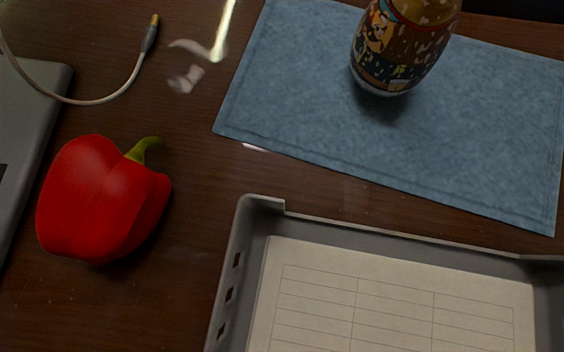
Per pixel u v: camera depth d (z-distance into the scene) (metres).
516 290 0.221
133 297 0.229
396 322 0.215
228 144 0.261
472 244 0.242
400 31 0.186
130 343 0.222
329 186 0.253
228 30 0.290
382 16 0.190
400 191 0.252
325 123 0.264
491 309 0.218
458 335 0.213
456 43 0.286
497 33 0.292
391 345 0.211
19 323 0.225
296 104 0.268
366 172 0.254
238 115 0.265
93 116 0.266
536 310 0.227
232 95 0.270
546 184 0.253
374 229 0.232
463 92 0.273
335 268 0.223
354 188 0.252
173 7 0.296
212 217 0.245
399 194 0.252
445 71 0.278
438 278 0.222
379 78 0.226
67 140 0.260
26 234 0.240
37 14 0.291
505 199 0.249
